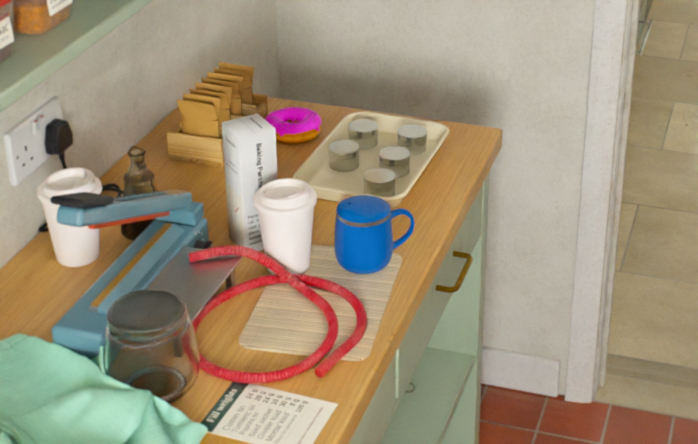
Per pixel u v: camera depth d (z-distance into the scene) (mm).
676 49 5078
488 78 2794
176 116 2386
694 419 3033
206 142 2192
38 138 1956
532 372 3081
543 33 2712
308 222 1859
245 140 1871
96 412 1555
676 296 3498
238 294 1850
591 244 2882
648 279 3573
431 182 2169
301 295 1848
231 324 1789
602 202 2832
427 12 2766
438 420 2358
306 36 2875
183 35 2421
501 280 3012
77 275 1897
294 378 1682
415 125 2275
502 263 2990
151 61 2308
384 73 2860
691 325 3376
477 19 2741
